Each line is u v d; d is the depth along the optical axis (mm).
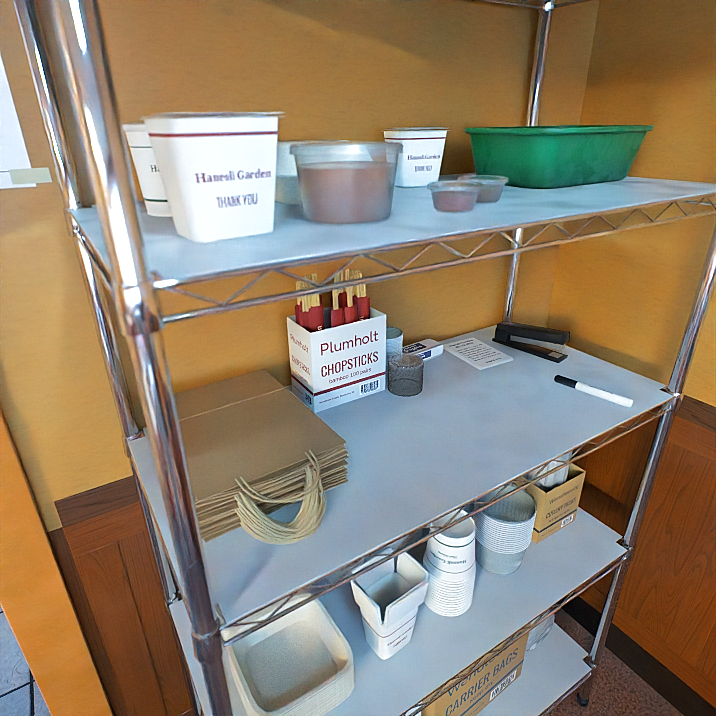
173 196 448
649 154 1036
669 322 1082
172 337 817
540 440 781
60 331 725
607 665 1400
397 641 847
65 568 862
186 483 418
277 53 747
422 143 770
